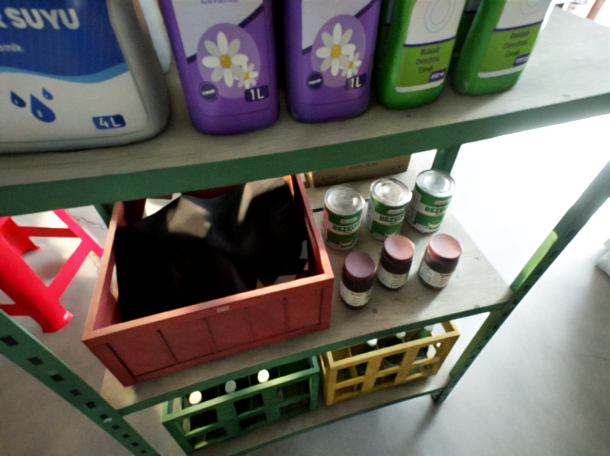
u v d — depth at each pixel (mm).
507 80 415
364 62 354
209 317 562
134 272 675
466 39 402
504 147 2111
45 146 329
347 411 1018
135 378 615
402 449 1071
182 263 625
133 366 594
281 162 356
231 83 329
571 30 535
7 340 422
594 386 1218
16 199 315
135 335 539
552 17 572
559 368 1249
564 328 1346
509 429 1120
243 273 709
